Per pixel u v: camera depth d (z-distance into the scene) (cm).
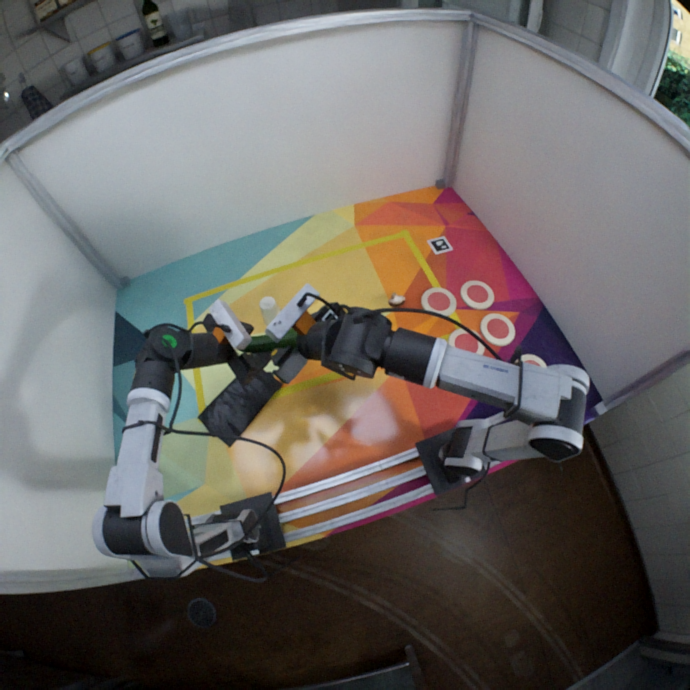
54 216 74.9
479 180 98.9
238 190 96.2
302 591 129.5
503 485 143.0
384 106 85.3
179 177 85.2
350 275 100.2
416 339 36.0
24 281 60.8
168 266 110.0
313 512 69.0
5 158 52.0
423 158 105.6
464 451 57.4
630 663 87.3
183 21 99.2
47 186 69.0
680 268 44.2
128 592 129.9
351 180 106.2
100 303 94.7
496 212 97.2
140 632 120.1
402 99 84.4
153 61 54.4
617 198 53.3
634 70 65.5
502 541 131.3
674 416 90.7
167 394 41.3
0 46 62.9
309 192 105.5
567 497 135.9
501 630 112.3
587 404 75.4
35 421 55.1
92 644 114.6
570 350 82.9
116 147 70.1
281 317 45.1
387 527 140.2
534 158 72.0
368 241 106.2
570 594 114.3
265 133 83.0
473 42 68.7
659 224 45.7
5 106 89.6
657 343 54.4
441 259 100.6
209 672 111.6
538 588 118.6
